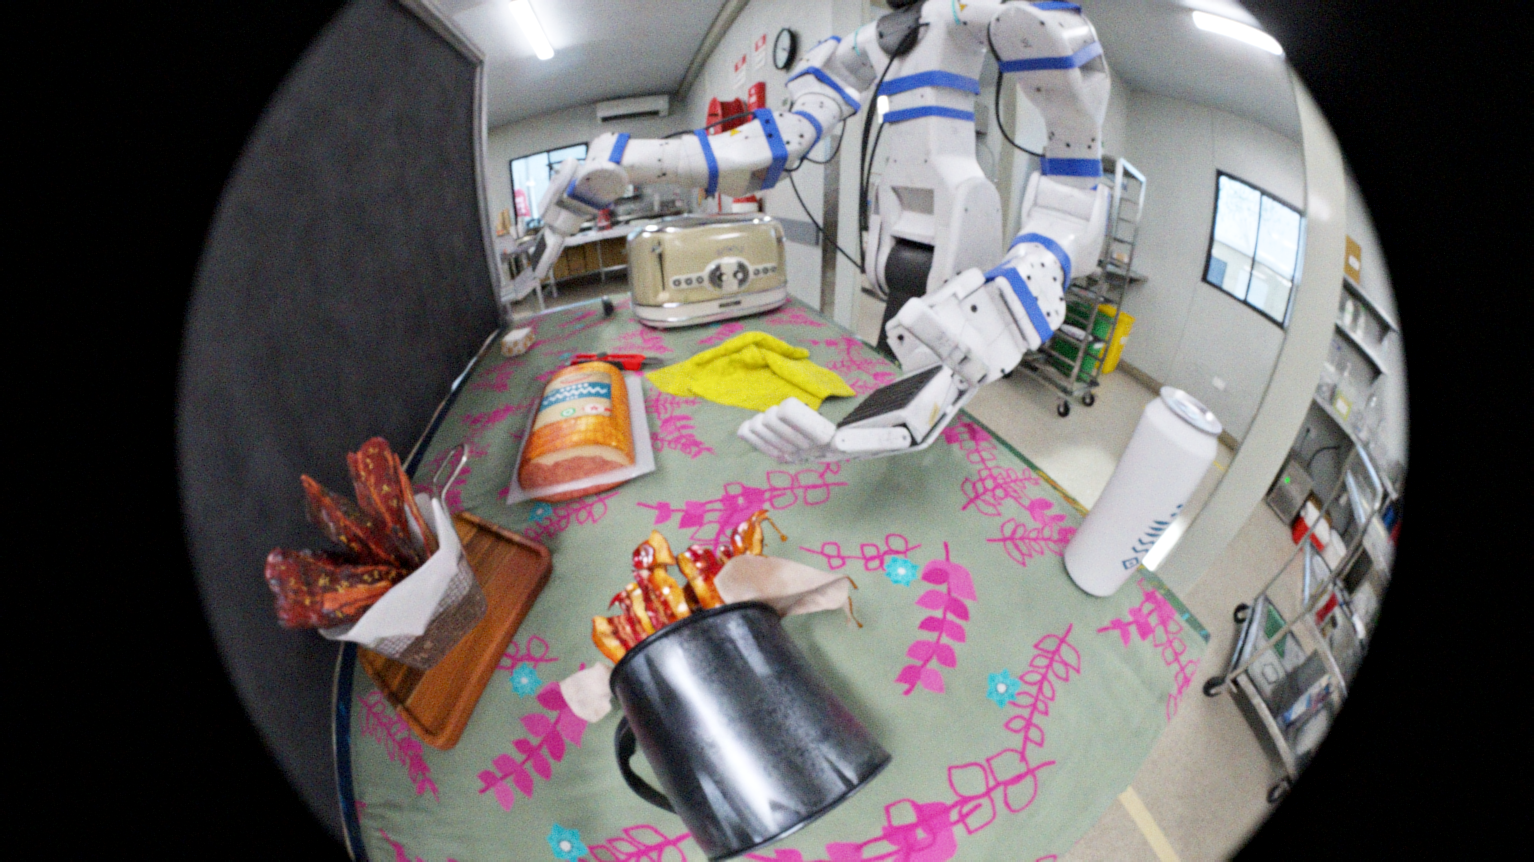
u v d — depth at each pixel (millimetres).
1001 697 177
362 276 241
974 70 353
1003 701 174
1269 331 1101
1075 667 181
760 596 170
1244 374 1419
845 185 1375
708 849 75
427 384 434
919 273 571
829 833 119
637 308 664
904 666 205
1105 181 1841
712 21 1802
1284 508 918
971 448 392
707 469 363
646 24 1662
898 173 523
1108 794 93
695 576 200
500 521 289
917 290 590
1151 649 171
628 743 150
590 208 508
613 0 1175
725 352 513
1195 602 812
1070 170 350
